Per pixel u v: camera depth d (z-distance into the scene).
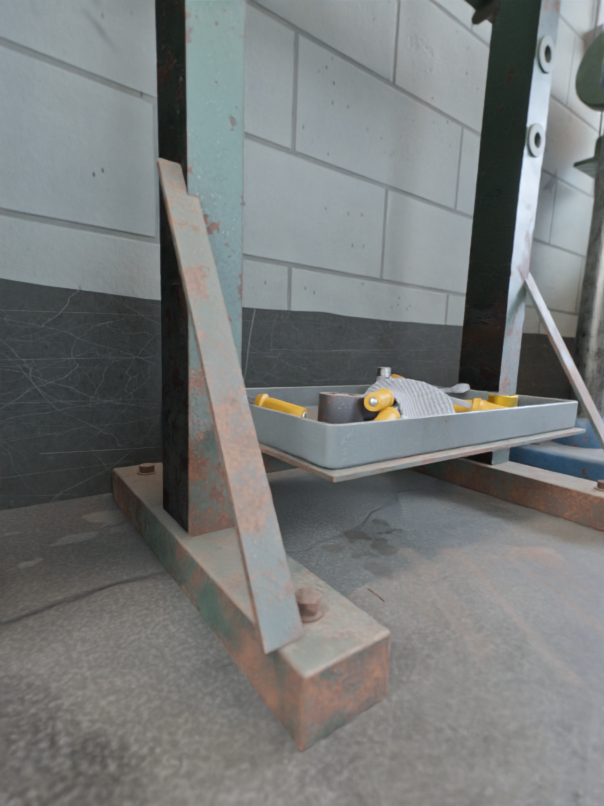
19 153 0.563
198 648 0.342
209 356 0.327
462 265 1.139
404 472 0.861
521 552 0.530
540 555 0.524
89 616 0.377
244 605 0.316
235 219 0.408
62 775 0.241
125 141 0.632
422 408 0.578
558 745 0.271
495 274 0.720
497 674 0.327
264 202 0.776
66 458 0.640
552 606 0.418
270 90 0.755
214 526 0.438
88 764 0.248
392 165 0.946
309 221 0.838
